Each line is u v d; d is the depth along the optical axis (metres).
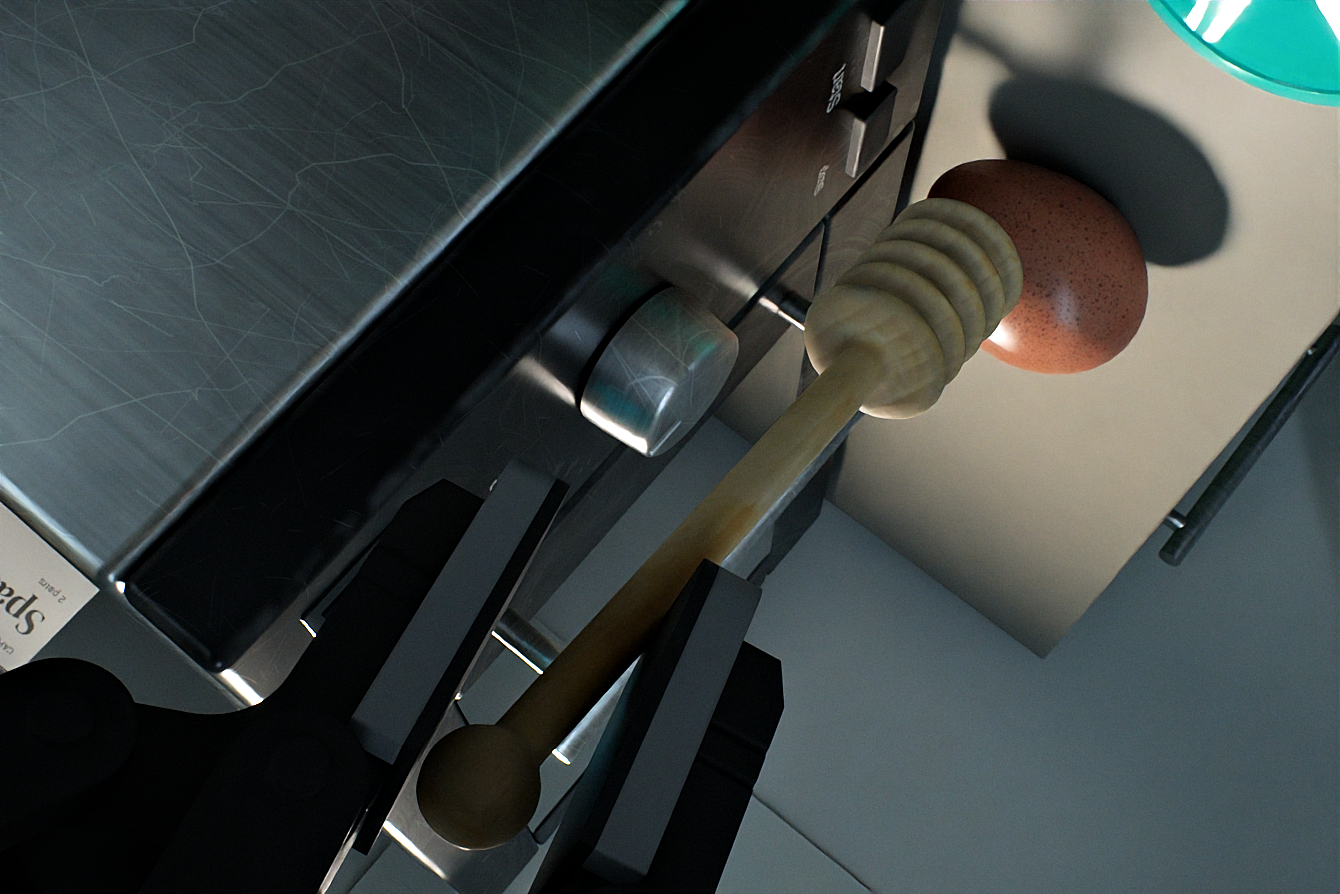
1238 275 0.481
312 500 0.340
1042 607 0.785
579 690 0.164
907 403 0.204
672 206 0.373
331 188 0.368
